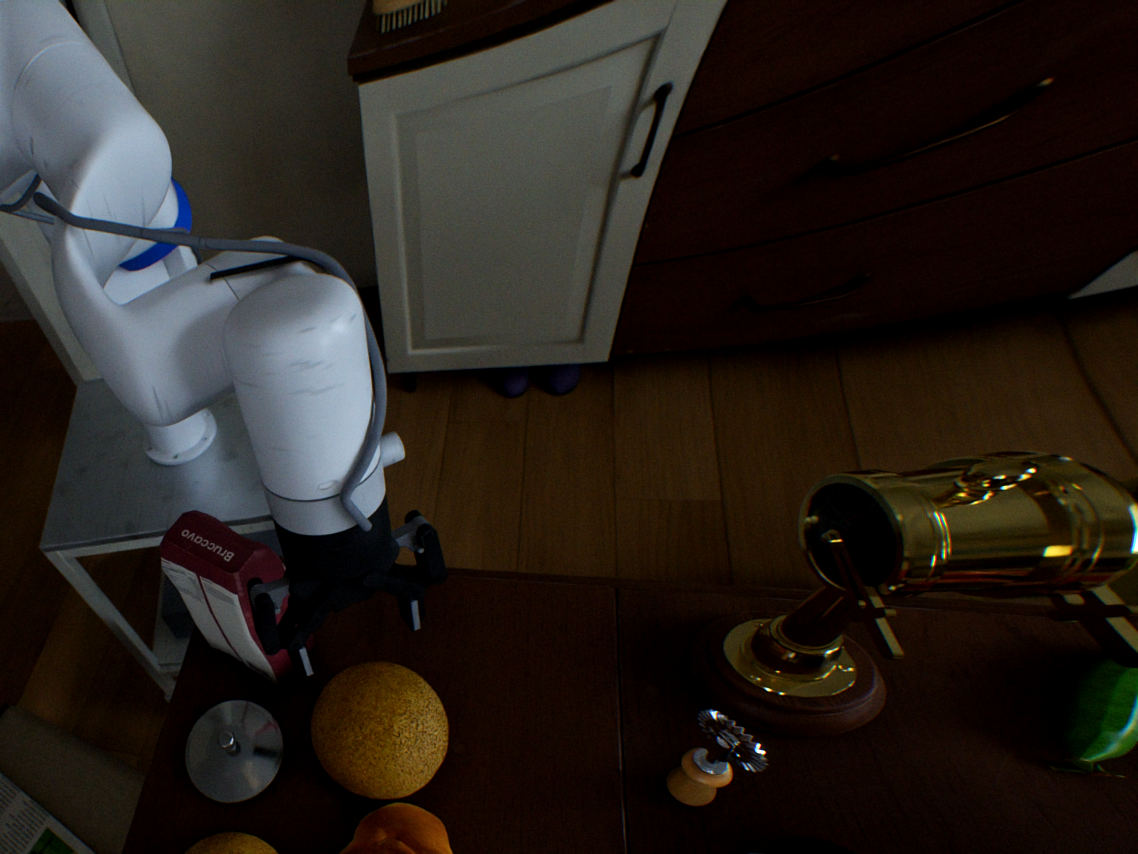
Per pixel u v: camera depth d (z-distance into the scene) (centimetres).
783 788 55.1
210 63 177.6
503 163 134.9
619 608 65.9
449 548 162.4
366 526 40.1
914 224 134.6
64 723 165.7
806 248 137.9
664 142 127.5
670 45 118.6
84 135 43.3
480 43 121.7
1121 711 54.0
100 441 116.3
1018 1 117.6
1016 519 40.0
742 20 116.6
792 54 119.0
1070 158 129.8
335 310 33.1
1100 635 41.3
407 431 186.8
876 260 138.9
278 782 65.7
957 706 56.4
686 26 117.1
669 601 65.0
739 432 158.3
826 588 48.6
